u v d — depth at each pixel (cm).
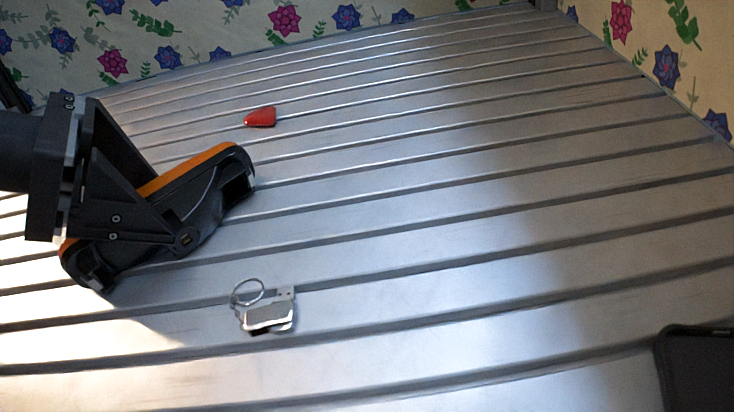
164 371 27.2
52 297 34.2
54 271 36.8
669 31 39.6
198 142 50.3
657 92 42.8
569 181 34.6
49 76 69.9
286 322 27.7
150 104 62.6
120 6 63.9
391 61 58.5
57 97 29.0
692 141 36.3
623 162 35.3
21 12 62.0
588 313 25.5
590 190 33.5
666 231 29.0
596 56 50.7
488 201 34.4
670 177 33.1
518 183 35.5
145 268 35.4
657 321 24.1
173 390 26.0
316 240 34.7
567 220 31.5
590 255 28.7
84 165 32.5
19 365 29.1
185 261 35.2
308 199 38.5
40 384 27.5
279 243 34.8
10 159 24.2
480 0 68.5
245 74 64.3
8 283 36.6
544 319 25.7
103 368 29.3
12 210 46.7
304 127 48.5
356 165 41.2
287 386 25.2
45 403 26.3
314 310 29.2
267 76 62.0
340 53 64.5
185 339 28.9
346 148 44.7
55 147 24.0
